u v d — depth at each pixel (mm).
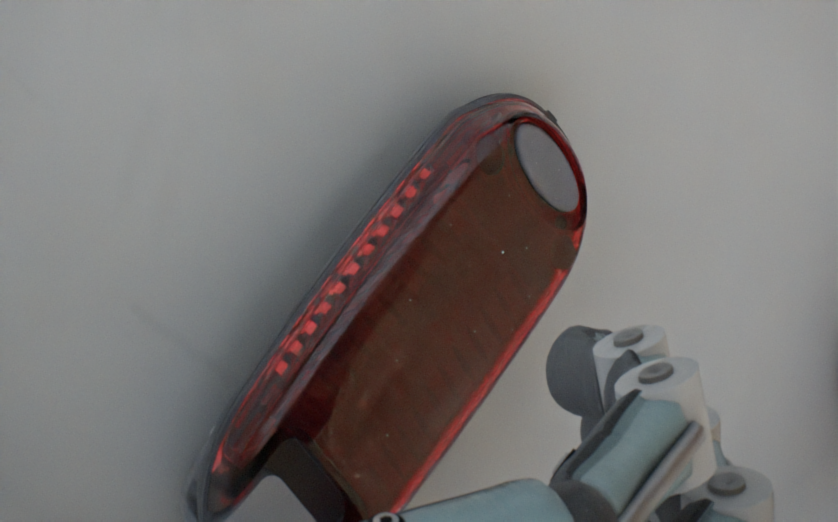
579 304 377
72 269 350
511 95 357
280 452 349
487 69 368
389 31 362
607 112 375
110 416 354
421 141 366
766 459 391
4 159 345
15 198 346
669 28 377
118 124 350
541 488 213
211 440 346
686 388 233
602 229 377
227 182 356
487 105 355
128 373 355
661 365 238
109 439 355
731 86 382
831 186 390
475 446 374
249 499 338
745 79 382
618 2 374
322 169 361
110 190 351
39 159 347
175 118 353
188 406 358
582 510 214
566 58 372
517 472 377
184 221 355
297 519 341
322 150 361
